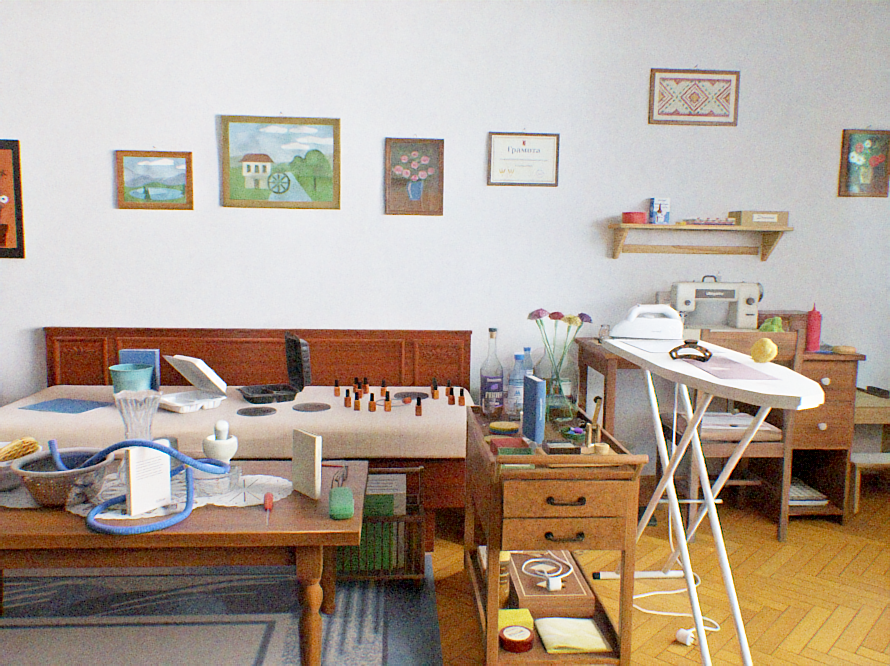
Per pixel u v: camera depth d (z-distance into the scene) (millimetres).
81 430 2695
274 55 3407
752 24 3533
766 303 3695
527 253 3588
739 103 3572
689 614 2453
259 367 3517
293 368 3333
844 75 3590
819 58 3573
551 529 1923
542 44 3480
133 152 3400
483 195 3543
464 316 3603
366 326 3578
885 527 3259
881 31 3577
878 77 3602
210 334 3484
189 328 3470
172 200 3442
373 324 3579
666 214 3531
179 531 1806
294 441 2109
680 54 3527
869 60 3590
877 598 2588
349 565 2572
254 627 2311
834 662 2180
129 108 3392
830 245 3683
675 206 3609
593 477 1931
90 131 3393
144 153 3405
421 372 3571
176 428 2722
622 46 3505
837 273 3701
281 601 2481
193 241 3479
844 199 3660
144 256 3472
